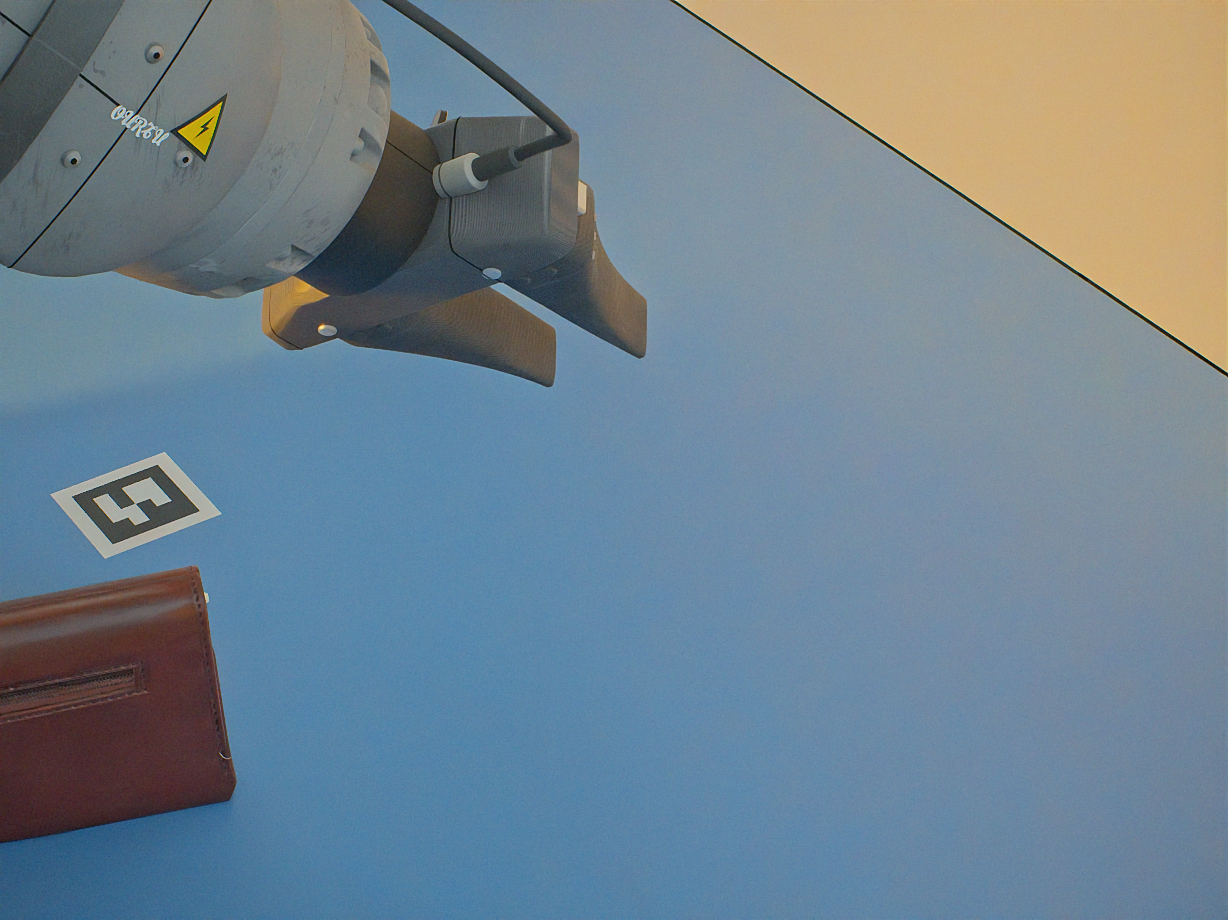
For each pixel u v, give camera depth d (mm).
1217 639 1170
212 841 1090
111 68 714
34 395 1321
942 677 1155
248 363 1338
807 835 1086
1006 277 1382
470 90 1533
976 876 1068
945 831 1087
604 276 944
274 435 1293
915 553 1218
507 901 1062
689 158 1474
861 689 1151
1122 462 1265
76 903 1066
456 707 1147
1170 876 1065
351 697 1153
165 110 731
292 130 813
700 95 1524
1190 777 1107
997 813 1094
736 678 1158
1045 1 1335
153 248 768
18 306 1379
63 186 727
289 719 1143
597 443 1284
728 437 1285
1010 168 1400
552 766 1119
